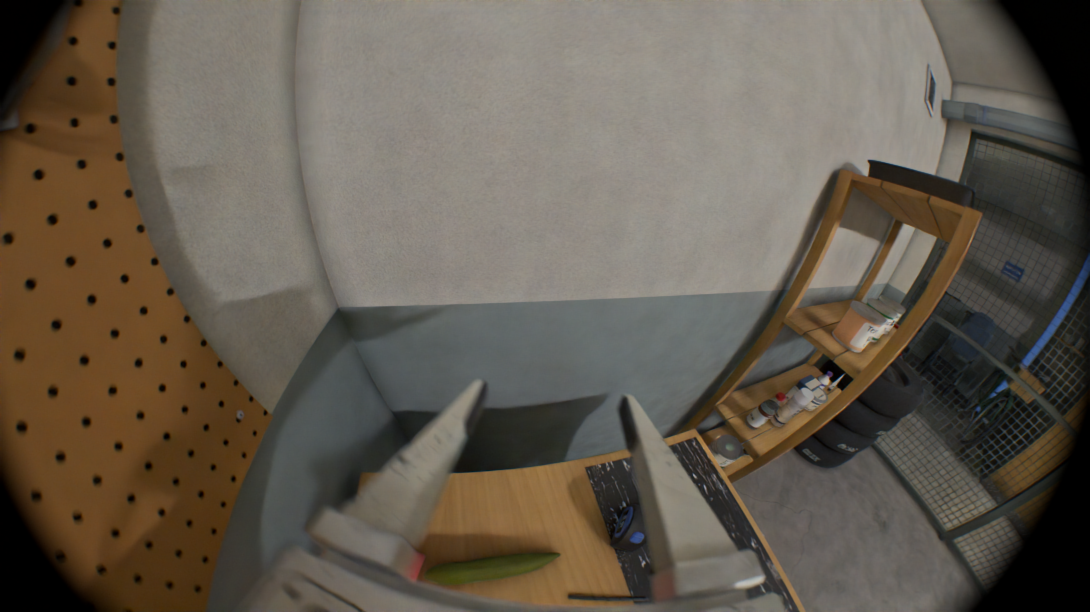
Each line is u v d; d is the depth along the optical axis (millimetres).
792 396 663
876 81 237
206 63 74
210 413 108
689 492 66
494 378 552
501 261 398
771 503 760
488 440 730
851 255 598
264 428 161
